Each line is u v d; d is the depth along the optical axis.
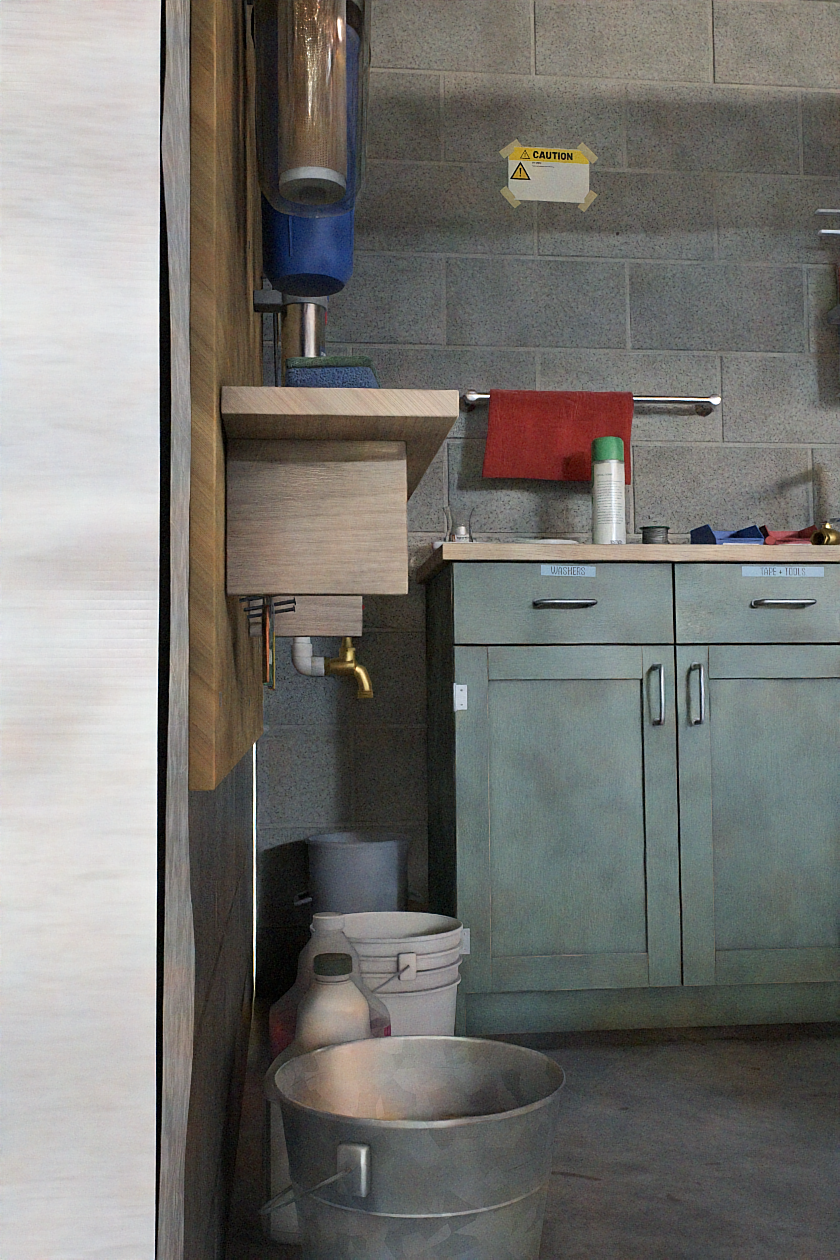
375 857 2.328
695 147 2.765
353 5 1.368
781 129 2.789
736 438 2.732
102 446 0.595
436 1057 1.308
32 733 0.581
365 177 2.679
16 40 0.597
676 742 2.245
